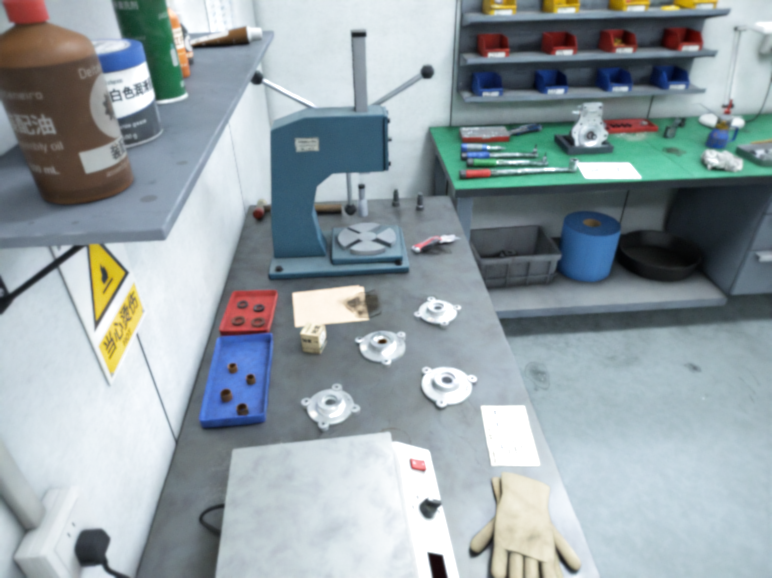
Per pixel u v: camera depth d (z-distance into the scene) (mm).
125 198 473
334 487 837
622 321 2658
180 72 716
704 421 2132
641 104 2620
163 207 457
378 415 1107
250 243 1700
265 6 2264
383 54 2406
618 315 2698
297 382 1190
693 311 2715
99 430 760
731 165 2105
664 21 2391
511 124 2610
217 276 1445
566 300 2480
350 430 1076
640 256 2776
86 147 444
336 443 907
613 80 2516
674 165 2161
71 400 692
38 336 629
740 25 2446
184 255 1178
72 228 429
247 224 1805
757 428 2099
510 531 860
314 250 1570
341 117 1358
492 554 864
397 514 798
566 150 2279
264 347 1285
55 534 579
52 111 420
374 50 2393
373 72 2446
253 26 2239
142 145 584
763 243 2307
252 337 1293
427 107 2553
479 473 989
